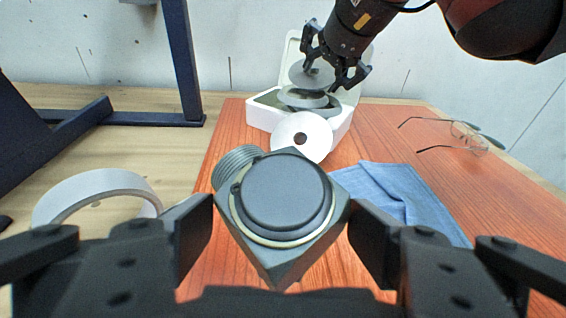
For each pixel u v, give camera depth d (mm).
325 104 436
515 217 320
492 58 205
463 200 340
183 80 407
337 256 248
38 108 468
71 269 52
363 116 565
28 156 291
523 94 762
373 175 357
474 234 289
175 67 393
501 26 158
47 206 175
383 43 621
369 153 426
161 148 390
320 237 85
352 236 103
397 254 68
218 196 95
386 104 647
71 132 358
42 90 541
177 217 71
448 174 392
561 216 329
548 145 915
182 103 431
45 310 50
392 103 667
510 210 331
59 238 52
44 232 52
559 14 142
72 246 54
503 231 297
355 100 478
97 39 549
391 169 388
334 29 315
